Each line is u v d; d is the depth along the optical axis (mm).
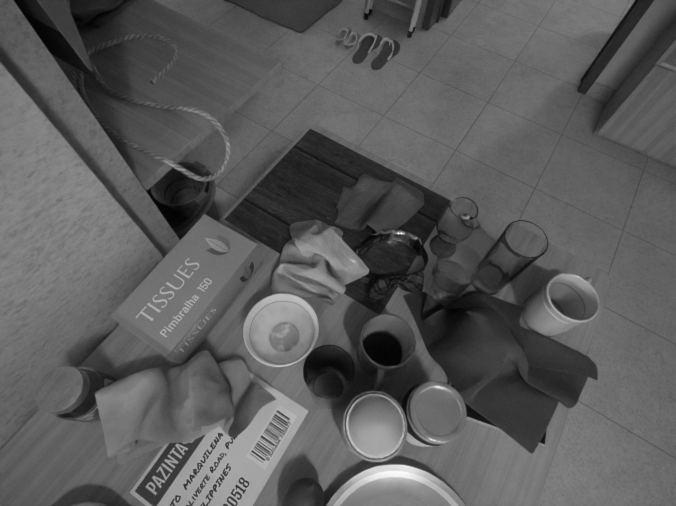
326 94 1987
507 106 1989
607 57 1863
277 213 764
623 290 1524
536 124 1935
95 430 576
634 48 1784
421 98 1996
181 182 1461
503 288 705
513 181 1761
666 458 1250
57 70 442
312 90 1998
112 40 796
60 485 542
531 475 567
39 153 432
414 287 677
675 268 1577
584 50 2225
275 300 632
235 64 787
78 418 531
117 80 755
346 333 657
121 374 614
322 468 562
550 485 1204
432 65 2121
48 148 438
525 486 560
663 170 1820
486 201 1704
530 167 1803
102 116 709
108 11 840
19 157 416
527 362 608
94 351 630
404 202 747
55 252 515
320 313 672
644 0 1634
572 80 2100
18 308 510
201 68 778
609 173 1801
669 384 1360
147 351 632
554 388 612
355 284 698
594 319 683
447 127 1906
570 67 2150
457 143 1858
